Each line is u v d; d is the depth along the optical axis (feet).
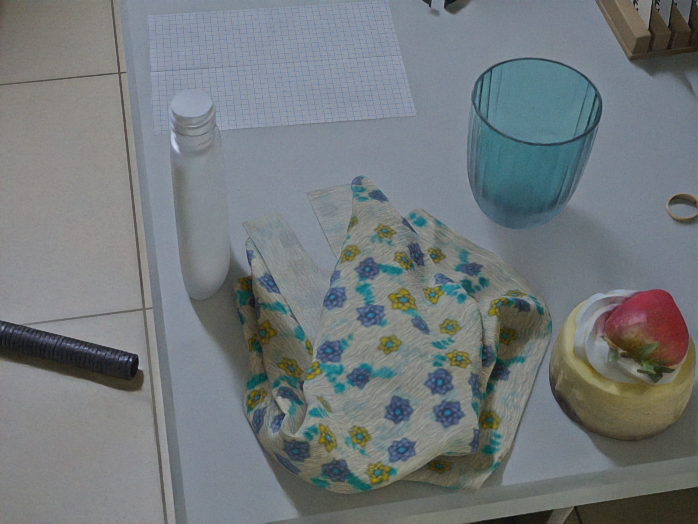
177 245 2.454
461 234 2.494
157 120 2.685
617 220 2.532
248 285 2.373
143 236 5.598
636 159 2.650
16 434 4.899
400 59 2.841
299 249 2.416
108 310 5.316
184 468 2.123
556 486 2.134
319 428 2.037
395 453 2.091
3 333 5.083
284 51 2.847
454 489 2.094
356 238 2.396
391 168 2.611
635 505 4.770
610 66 2.846
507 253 2.465
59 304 5.330
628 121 2.727
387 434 2.122
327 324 2.252
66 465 4.814
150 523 4.661
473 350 2.222
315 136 2.668
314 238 2.476
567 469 2.144
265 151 2.634
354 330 2.239
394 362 2.180
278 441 2.036
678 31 2.824
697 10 2.874
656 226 2.524
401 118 2.713
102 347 5.054
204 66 2.805
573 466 2.148
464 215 2.529
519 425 2.200
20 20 6.566
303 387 2.159
